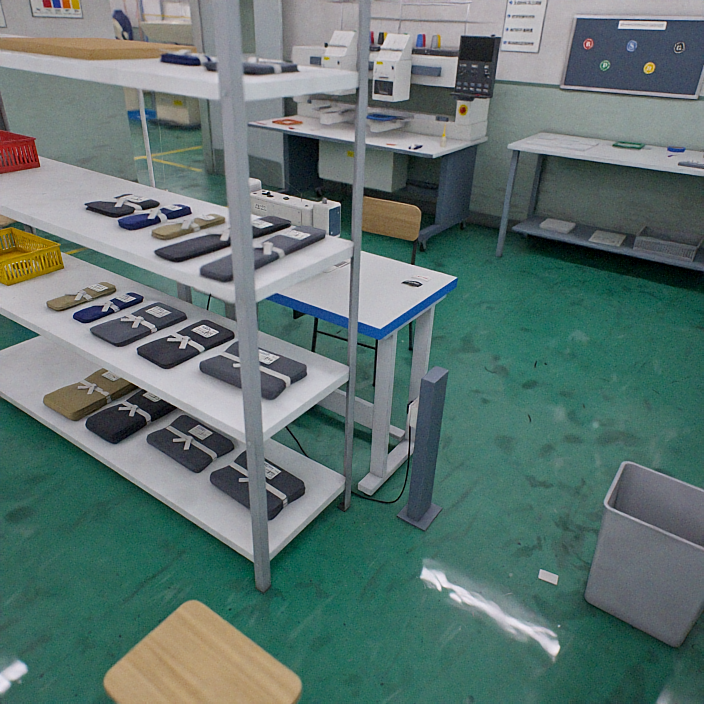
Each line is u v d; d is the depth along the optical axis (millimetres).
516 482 2382
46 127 5055
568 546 2103
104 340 2025
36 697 1595
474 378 3061
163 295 2364
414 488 2107
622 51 4203
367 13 1417
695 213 4348
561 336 3504
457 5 4377
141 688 1163
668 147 4164
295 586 1916
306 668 1681
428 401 1908
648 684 1681
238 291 1378
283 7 5674
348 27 5363
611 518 1703
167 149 7734
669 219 4460
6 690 1610
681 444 2638
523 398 2914
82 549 2022
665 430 2725
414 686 1648
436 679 1667
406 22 5037
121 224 1742
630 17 4098
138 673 1188
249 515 1990
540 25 4451
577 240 4438
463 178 4835
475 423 2720
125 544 2045
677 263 4079
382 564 2004
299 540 2082
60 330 2082
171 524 2129
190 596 1873
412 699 1617
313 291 2108
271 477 2085
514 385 3015
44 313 2191
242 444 2314
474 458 2503
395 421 2712
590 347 3397
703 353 3379
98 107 5371
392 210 2959
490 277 4274
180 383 1813
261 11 5506
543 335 3508
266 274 1484
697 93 4045
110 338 1998
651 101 4237
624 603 1814
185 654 1224
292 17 5659
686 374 3169
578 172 4700
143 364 1903
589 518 2225
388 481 2361
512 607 1877
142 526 2117
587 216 4791
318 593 1896
